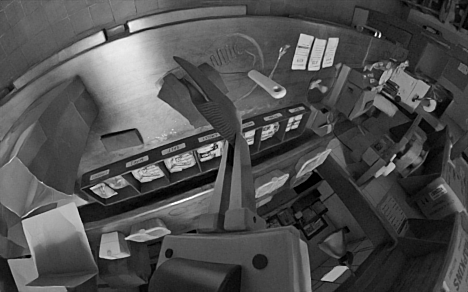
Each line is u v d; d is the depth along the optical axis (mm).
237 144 126
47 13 409
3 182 110
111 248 468
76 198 425
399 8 1278
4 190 108
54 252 133
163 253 78
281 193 2480
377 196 634
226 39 350
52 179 139
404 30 779
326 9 1142
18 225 135
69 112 212
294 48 439
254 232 71
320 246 582
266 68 462
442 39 440
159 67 336
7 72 422
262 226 84
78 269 135
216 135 534
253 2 951
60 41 582
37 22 399
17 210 125
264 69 462
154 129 458
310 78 572
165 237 86
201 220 89
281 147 898
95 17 618
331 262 3119
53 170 147
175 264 58
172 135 505
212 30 320
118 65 287
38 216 142
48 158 143
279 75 502
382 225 520
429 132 888
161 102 406
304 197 2855
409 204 543
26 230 126
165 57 325
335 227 4159
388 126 1029
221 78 424
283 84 541
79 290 371
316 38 434
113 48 256
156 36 282
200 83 199
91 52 236
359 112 606
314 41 441
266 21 345
